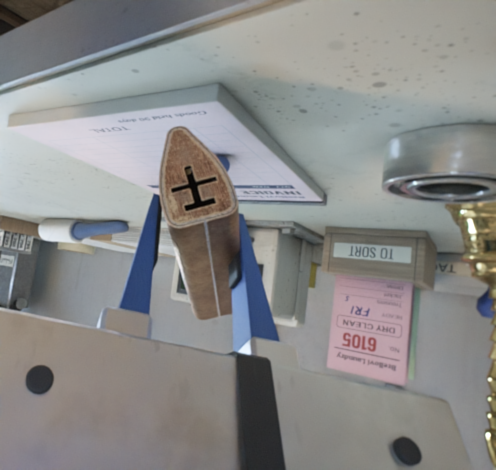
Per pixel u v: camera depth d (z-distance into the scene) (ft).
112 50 0.612
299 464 0.314
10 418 0.295
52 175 1.515
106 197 1.786
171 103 0.696
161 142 0.882
